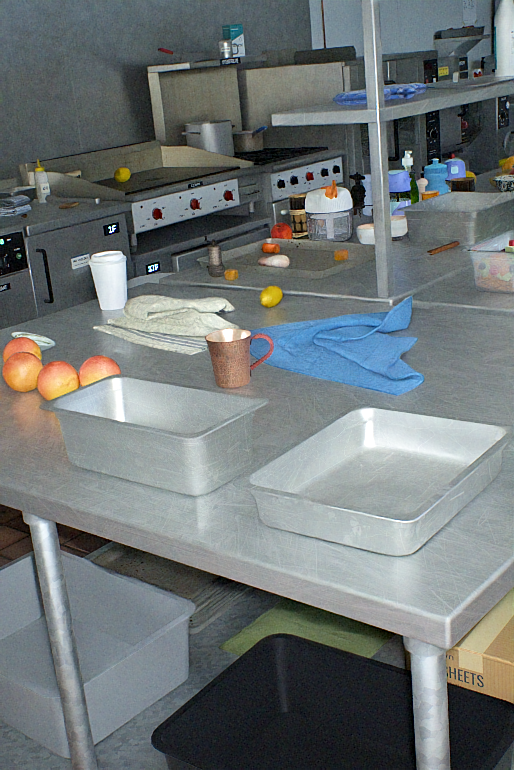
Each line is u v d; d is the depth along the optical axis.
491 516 1.287
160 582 2.365
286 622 2.309
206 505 1.397
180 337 2.218
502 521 1.272
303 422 1.666
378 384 1.800
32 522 1.601
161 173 5.209
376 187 2.320
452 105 2.498
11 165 4.992
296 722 1.963
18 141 5.006
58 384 1.838
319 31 6.741
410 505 1.334
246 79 5.897
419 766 1.237
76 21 5.184
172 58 5.736
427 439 1.468
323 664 1.919
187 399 1.570
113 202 4.439
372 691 1.863
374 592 1.139
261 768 1.847
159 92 5.436
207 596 2.296
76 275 4.289
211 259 2.774
